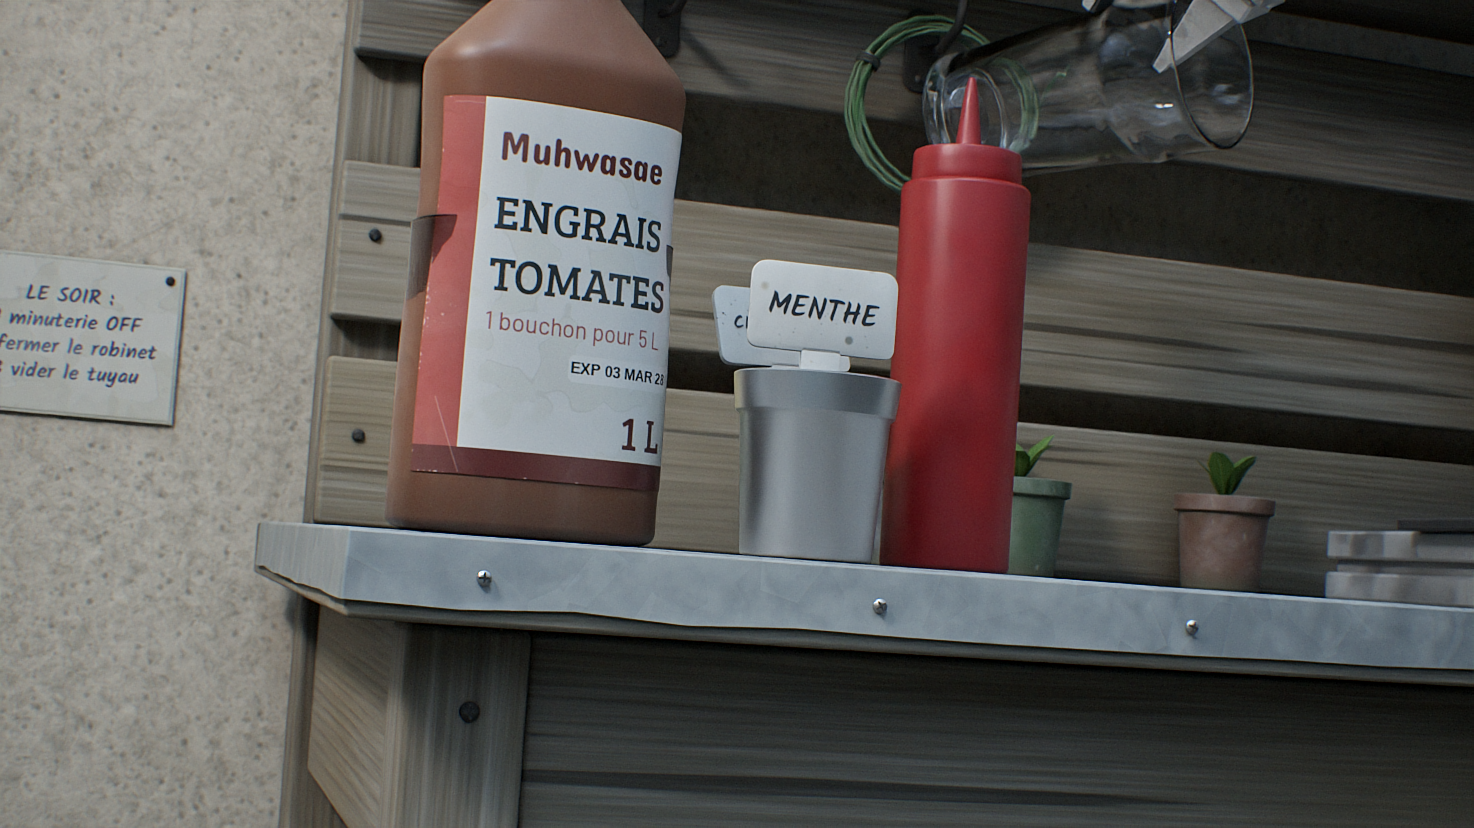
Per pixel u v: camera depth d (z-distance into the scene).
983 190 0.869
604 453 0.786
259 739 1.215
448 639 0.719
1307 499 1.313
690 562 0.711
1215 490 1.295
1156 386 1.287
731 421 1.212
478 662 0.721
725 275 1.215
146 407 1.202
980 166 0.874
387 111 1.183
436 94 0.784
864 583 0.727
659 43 1.205
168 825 1.199
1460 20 1.371
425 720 0.715
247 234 1.225
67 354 1.191
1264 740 0.814
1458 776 0.837
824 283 0.823
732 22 1.222
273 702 1.218
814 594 0.722
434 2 1.175
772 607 0.718
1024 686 0.787
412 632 0.716
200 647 1.208
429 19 1.174
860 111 1.199
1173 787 0.802
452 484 0.764
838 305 0.824
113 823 1.191
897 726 0.772
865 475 0.800
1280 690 0.816
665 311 0.809
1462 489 1.344
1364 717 0.826
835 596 0.724
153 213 1.211
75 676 1.188
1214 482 1.255
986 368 0.865
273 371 1.226
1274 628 0.770
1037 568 1.196
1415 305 1.340
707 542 1.205
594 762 0.741
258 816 1.213
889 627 0.729
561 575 0.698
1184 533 1.248
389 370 1.160
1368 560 1.210
